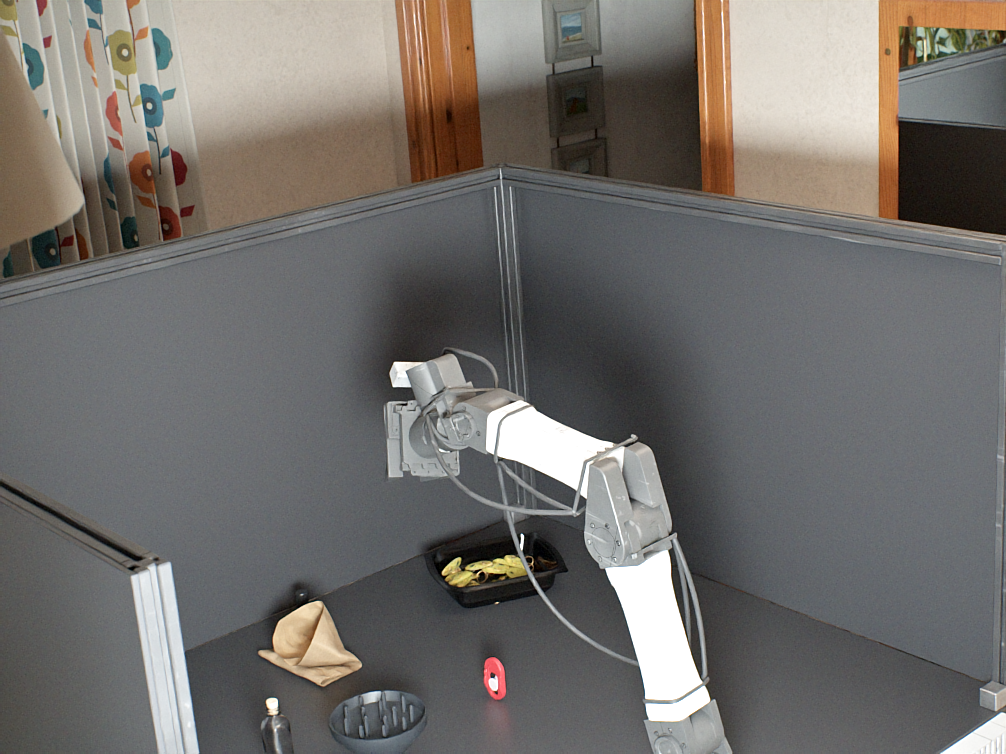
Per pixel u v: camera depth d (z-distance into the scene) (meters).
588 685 2.386
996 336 2.151
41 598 1.443
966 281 2.165
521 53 3.799
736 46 2.806
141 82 3.096
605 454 1.950
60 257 3.056
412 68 3.463
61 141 3.005
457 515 2.906
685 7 4.136
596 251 2.695
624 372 2.721
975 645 2.312
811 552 2.505
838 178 2.717
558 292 2.795
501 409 2.050
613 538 1.924
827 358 2.380
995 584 2.220
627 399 2.733
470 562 2.769
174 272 2.434
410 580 2.768
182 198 3.206
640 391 2.703
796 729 2.231
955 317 2.193
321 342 2.637
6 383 2.291
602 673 2.417
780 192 2.817
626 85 4.048
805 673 2.375
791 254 2.381
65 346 2.340
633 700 2.336
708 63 2.845
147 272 2.404
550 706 2.336
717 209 2.436
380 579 2.780
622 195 2.581
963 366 2.203
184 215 3.217
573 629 2.122
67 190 0.872
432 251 2.753
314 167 3.472
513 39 3.775
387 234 2.684
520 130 3.842
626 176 4.108
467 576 2.693
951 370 2.220
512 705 2.346
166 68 3.122
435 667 2.470
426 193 2.692
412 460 2.204
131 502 2.461
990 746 2.182
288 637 2.548
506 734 2.271
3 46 0.857
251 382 2.562
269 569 2.655
